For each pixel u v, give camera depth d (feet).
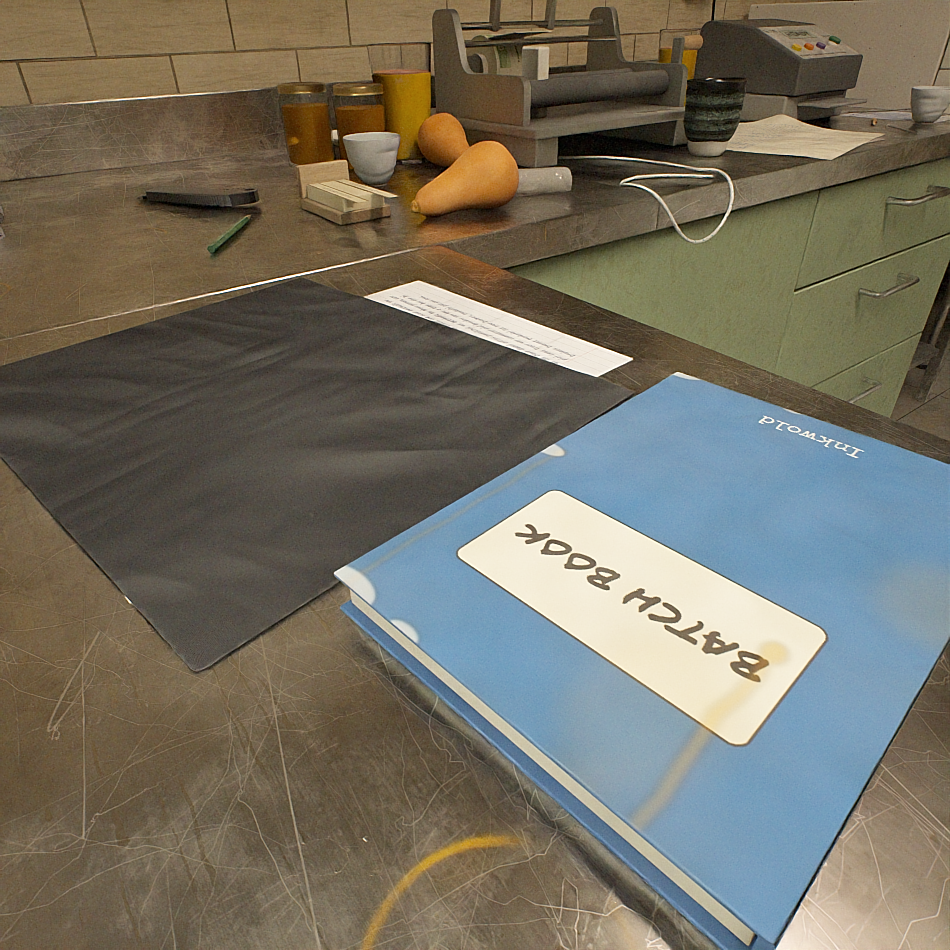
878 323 4.340
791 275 3.441
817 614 0.675
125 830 0.567
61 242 2.150
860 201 3.520
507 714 0.585
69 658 0.724
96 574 0.835
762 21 4.154
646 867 0.527
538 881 0.527
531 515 0.819
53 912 0.516
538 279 2.421
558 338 1.412
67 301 1.680
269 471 1.007
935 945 0.485
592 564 0.744
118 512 0.929
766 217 3.084
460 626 0.672
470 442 1.065
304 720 0.653
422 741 0.631
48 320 1.572
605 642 0.650
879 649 0.636
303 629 0.751
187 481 0.989
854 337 4.219
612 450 0.938
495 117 3.019
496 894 0.519
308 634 0.745
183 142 3.393
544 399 1.177
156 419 1.148
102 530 0.895
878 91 4.743
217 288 1.738
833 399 1.170
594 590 0.710
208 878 0.534
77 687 0.692
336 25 3.623
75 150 3.147
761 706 0.587
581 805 0.570
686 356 1.331
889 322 4.437
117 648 0.734
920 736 0.624
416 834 0.559
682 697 0.596
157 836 0.562
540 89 2.958
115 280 1.812
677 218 2.648
